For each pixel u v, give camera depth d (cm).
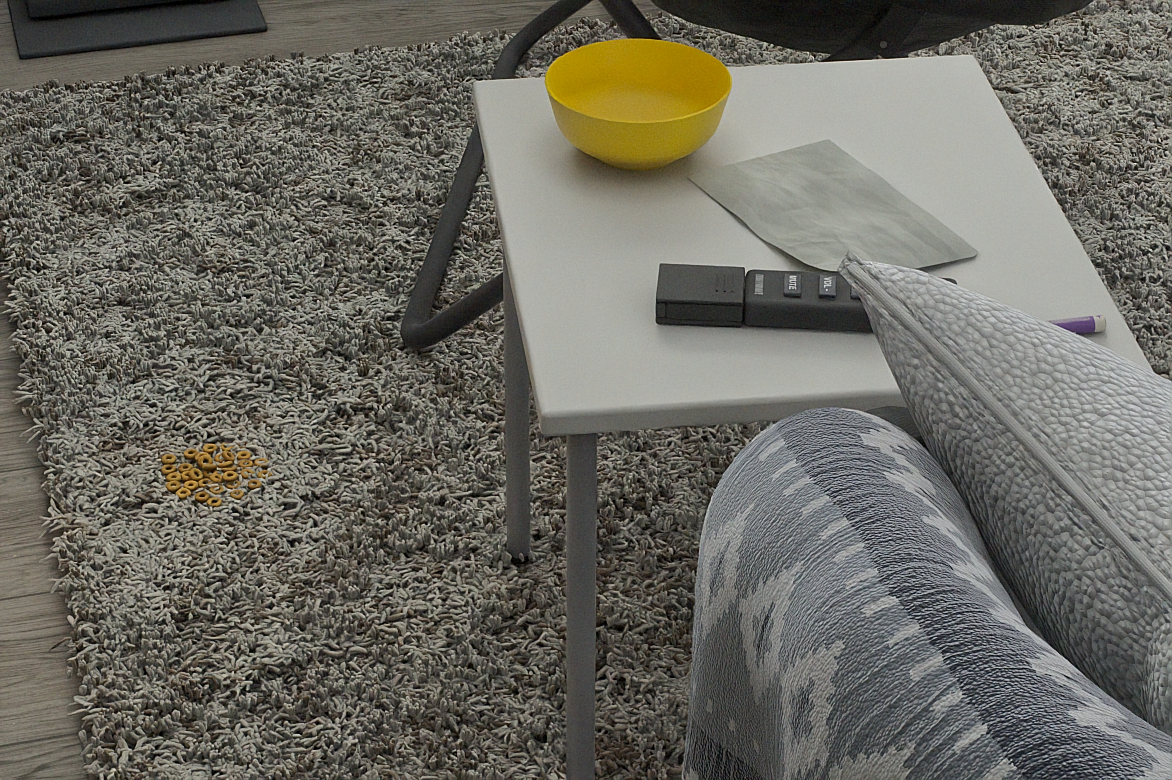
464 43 296.7
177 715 199.5
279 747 196.8
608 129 180.3
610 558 217.9
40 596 215.1
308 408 235.0
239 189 269.3
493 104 193.6
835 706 92.8
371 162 274.1
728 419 161.6
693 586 214.6
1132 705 102.2
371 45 295.5
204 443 231.9
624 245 176.6
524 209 180.6
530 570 216.8
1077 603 103.5
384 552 219.3
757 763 104.4
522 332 168.7
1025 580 107.5
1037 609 107.2
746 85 196.4
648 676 204.5
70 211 264.8
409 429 232.0
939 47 295.9
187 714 199.5
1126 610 101.3
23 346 242.6
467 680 204.4
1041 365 109.9
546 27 293.3
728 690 105.3
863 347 166.1
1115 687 102.7
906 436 110.3
